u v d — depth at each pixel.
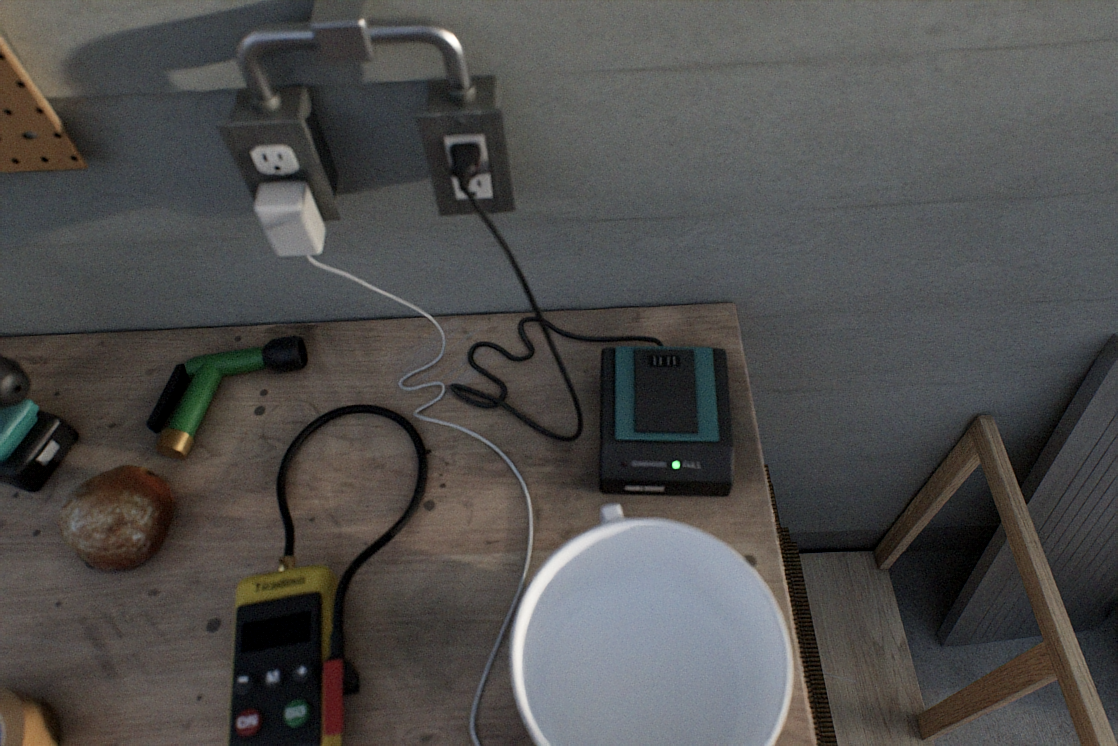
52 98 0.702
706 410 0.803
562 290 0.932
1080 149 0.778
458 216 0.824
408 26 0.611
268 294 0.924
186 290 0.915
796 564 1.283
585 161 0.771
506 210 0.742
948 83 0.713
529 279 0.915
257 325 0.955
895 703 1.490
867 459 1.323
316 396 0.897
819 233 0.868
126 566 0.782
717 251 0.886
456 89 0.656
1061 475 1.206
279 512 0.824
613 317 0.939
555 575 0.650
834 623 1.571
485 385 0.896
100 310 0.939
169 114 0.717
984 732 1.507
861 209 0.841
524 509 0.814
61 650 0.758
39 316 0.945
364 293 0.927
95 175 0.771
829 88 0.713
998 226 0.867
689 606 0.724
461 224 0.833
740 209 0.827
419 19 0.612
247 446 0.867
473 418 0.874
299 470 0.849
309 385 0.906
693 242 0.873
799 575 1.273
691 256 0.891
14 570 0.803
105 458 0.866
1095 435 1.143
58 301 0.925
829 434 1.241
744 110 0.729
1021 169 0.795
